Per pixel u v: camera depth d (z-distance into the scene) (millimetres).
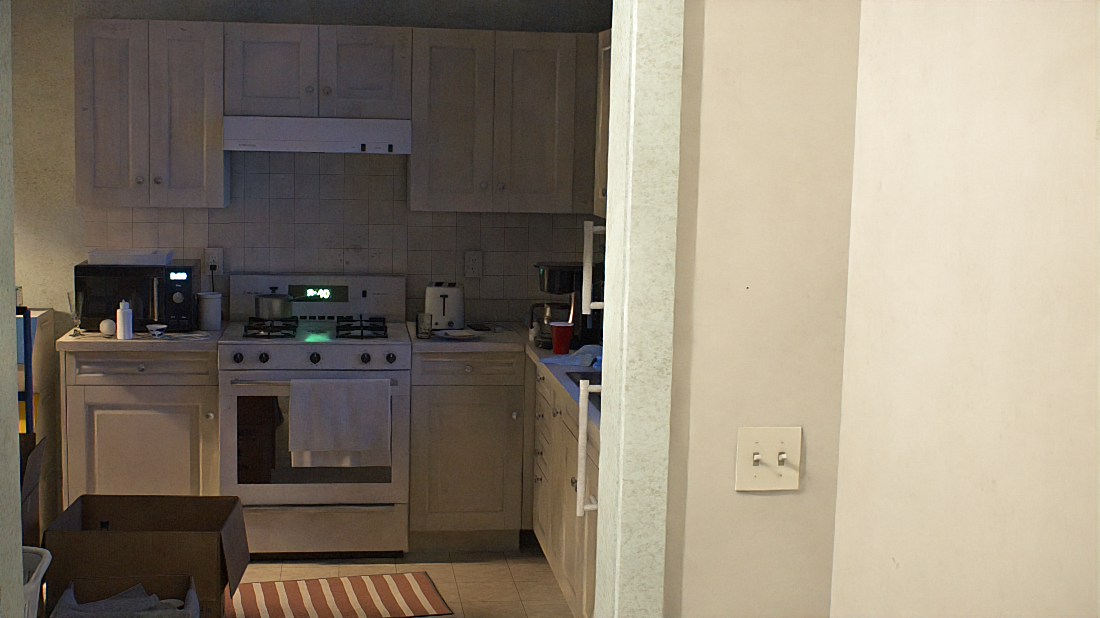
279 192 6093
